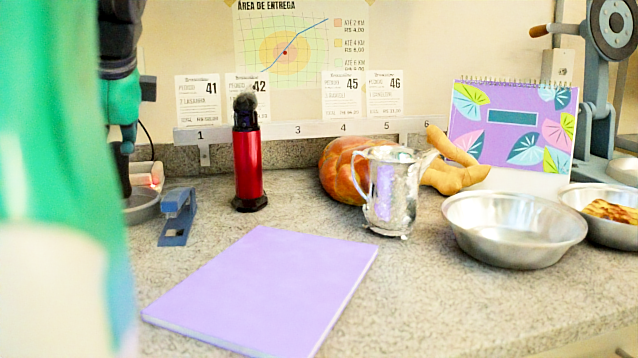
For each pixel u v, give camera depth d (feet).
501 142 2.385
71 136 0.322
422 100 3.373
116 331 0.331
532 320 1.277
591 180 2.503
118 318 0.351
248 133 2.128
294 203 2.320
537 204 1.921
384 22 3.123
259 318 1.278
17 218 0.261
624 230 1.636
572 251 1.713
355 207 2.257
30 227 0.264
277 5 2.911
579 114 2.849
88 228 0.319
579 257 1.660
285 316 1.288
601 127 2.933
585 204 2.096
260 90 2.487
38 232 0.267
